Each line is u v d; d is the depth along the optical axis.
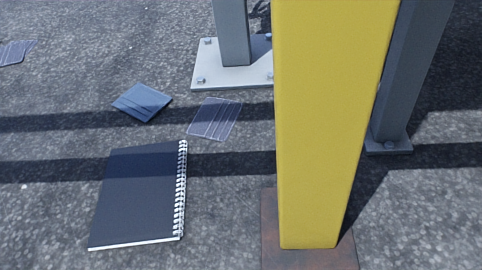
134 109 0.631
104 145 0.585
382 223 0.439
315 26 0.188
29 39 0.871
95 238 0.456
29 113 0.665
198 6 0.902
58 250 0.459
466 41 0.684
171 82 0.687
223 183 0.507
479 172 0.476
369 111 0.237
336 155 0.274
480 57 0.646
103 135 0.602
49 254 0.456
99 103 0.665
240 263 0.422
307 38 0.194
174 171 0.518
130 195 0.498
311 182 0.304
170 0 0.944
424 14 0.355
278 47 0.200
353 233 0.434
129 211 0.479
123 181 0.517
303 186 0.309
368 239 0.426
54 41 0.851
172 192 0.492
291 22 0.187
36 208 0.509
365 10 0.180
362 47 0.197
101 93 0.686
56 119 0.645
